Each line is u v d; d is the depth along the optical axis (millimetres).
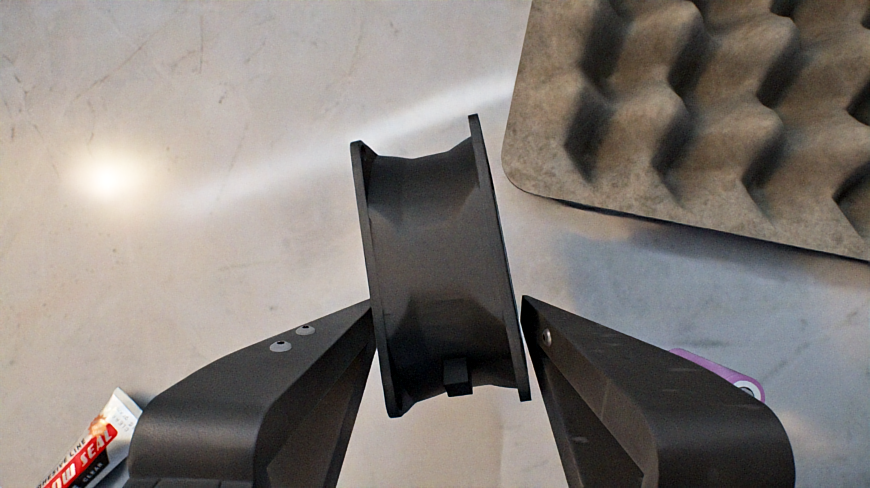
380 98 289
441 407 275
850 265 264
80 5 308
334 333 106
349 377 119
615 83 276
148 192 296
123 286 293
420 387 135
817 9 258
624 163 258
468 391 126
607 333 104
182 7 302
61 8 308
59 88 305
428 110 287
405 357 127
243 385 78
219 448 68
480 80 286
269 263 288
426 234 126
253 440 68
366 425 278
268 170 292
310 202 288
